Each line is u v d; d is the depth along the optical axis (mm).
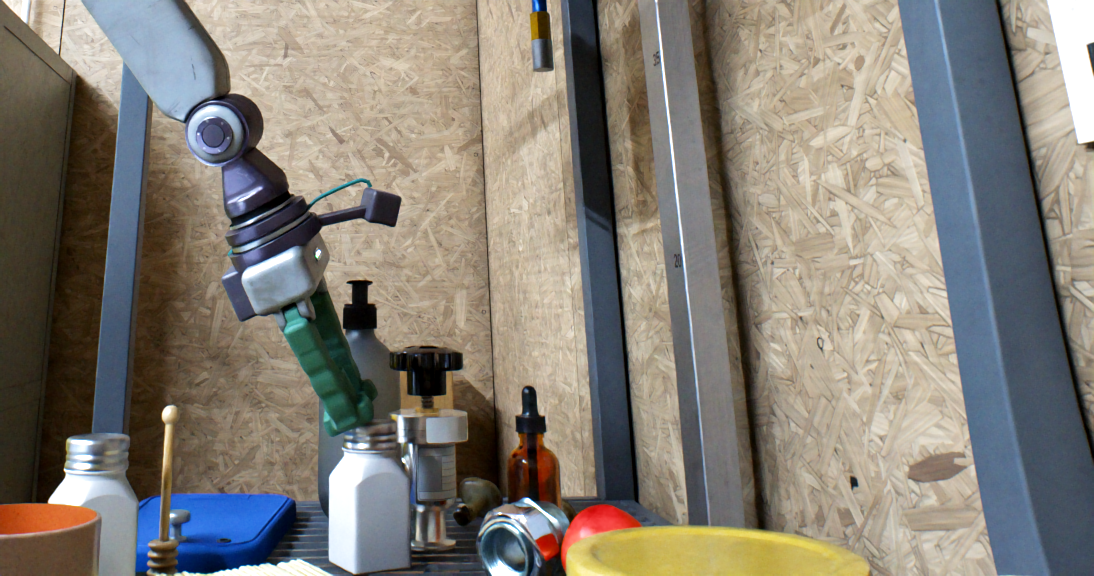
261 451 1633
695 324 676
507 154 1577
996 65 427
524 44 1453
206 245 1729
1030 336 392
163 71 703
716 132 755
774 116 661
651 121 755
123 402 925
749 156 698
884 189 531
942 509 474
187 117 704
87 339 1671
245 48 1843
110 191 1749
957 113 420
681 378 691
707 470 648
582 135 1028
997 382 389
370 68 1845
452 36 1874
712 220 699
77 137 1775
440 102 1832
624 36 980
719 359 670
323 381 674
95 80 1809
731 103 728
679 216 699
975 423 402
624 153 978
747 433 695
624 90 979
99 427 917
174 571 640
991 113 420
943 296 478
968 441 456
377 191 717
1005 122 419
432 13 1886
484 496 836
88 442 611
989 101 422
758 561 261
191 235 1733
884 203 531
